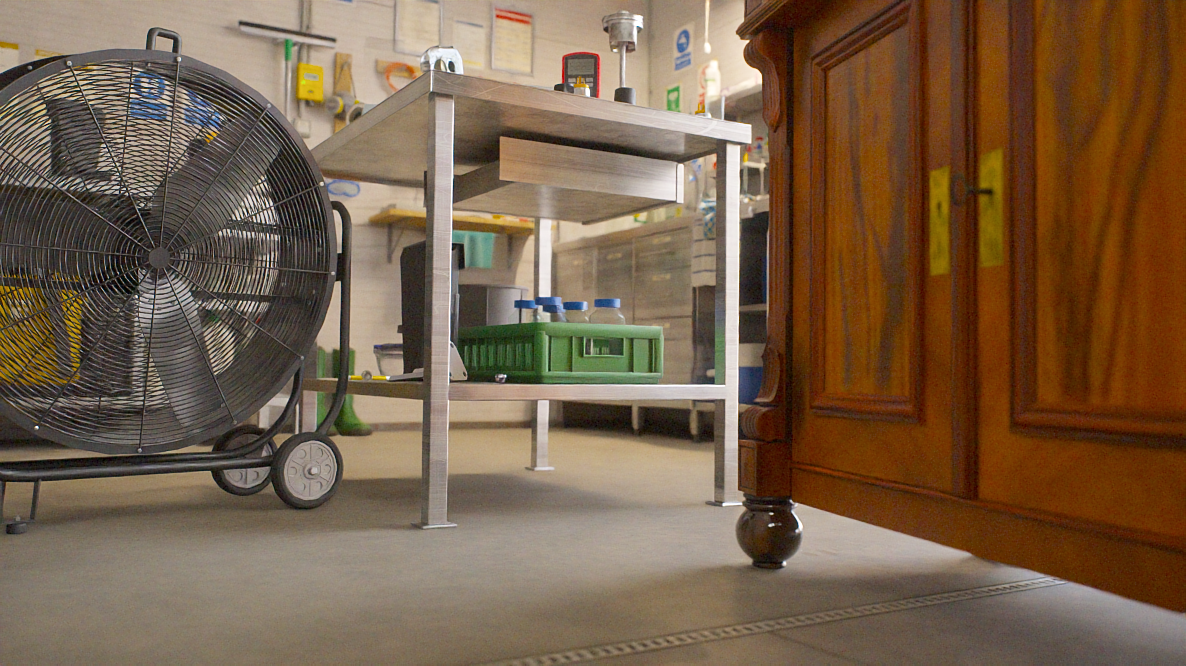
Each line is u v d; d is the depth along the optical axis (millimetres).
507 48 4781
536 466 2766
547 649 980
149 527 1695
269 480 2157
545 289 2795
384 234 4444
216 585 1250
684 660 948
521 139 2136
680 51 4967
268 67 4202
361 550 1503
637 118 1952
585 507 2010
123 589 1221
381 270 4432
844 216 1266
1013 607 1182
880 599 1216
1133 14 808
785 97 1411
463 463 2931
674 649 985
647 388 1967
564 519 1843
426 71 1749
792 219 1404
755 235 4107
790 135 1408
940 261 1054
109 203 1825
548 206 2403
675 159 2318
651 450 3507
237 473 2118
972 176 998
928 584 1307
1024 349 919
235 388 2037
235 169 1853
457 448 3493
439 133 1755
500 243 4738
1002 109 962
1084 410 843
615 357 2007
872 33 1198
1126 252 810
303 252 2094
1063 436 863
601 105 1910
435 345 1740
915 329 1090
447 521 1769
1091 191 849
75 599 1166
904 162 1133
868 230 1208
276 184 2104
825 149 1319
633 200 2305
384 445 3591
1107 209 831
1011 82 943
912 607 1178
